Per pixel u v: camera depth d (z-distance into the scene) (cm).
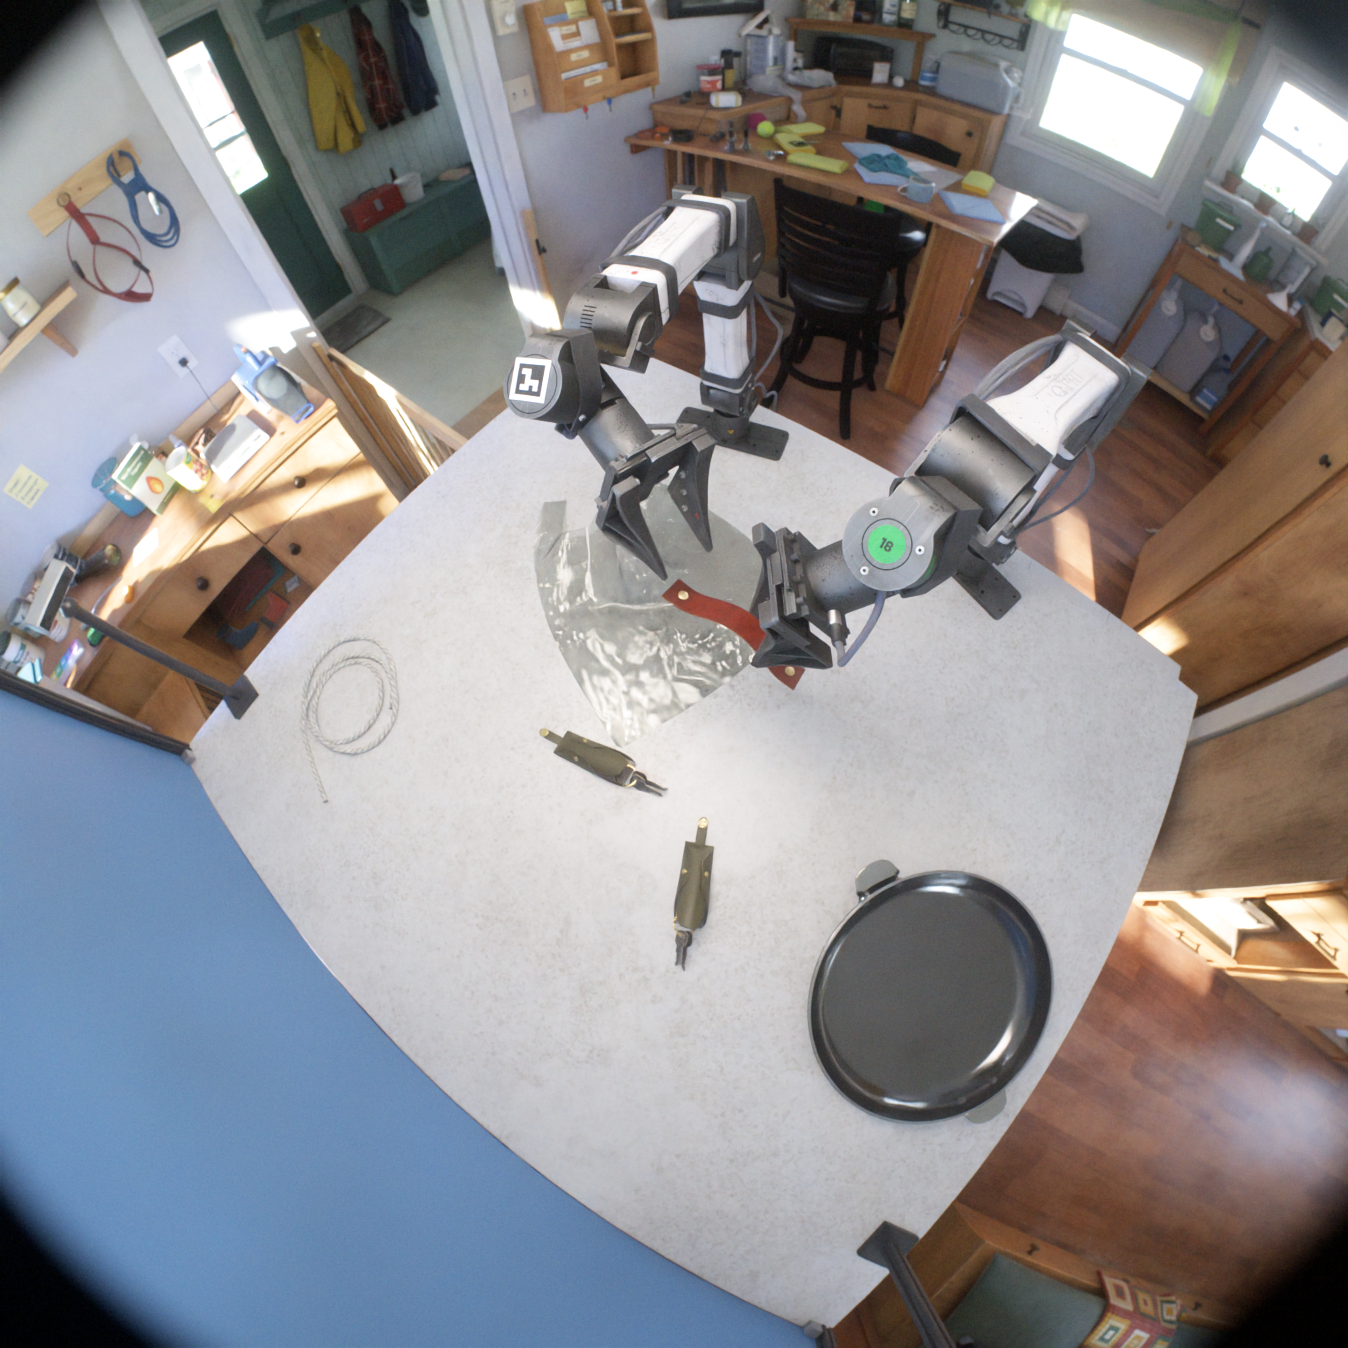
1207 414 200.8
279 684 77.5
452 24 92.4
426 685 76.4
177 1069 27.7
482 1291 27.1
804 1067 54.3
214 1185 20.8
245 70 134.1
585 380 40.5
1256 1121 89.5
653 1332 30.4
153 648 57.6
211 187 78.4
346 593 83.7
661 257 44.0
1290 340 140.7
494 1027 57.5
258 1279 16.1
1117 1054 112.5
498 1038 56.9
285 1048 40.9
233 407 118.3
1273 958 93.6
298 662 79.0
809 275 149.7
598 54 122.1
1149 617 139.1
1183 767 136.8
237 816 68.8
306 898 64.0
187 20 92.7
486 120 122.7
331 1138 34.4
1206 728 132.0
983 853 63.3
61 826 36.5
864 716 71.7
